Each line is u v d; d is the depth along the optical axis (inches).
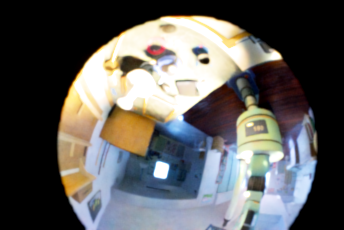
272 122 9.81
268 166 10.26
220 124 79.25
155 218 46.85
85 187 6.94
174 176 186.34
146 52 5.86
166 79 13.24
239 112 53.46
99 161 24.67
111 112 21.08
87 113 8.68
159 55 7.13
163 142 159.96
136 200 54.79
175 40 4.16
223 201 117.14
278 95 18.96
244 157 17.23
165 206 69.43
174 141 174.26
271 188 122.83
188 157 186.76
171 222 47.66
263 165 10.92
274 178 127.10
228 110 56.48
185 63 9.03
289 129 31.85
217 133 99.79
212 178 110.92
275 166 130.70
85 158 11.79
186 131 117.57
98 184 22.34
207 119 77.66
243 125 15.67
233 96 41.67
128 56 5.32
